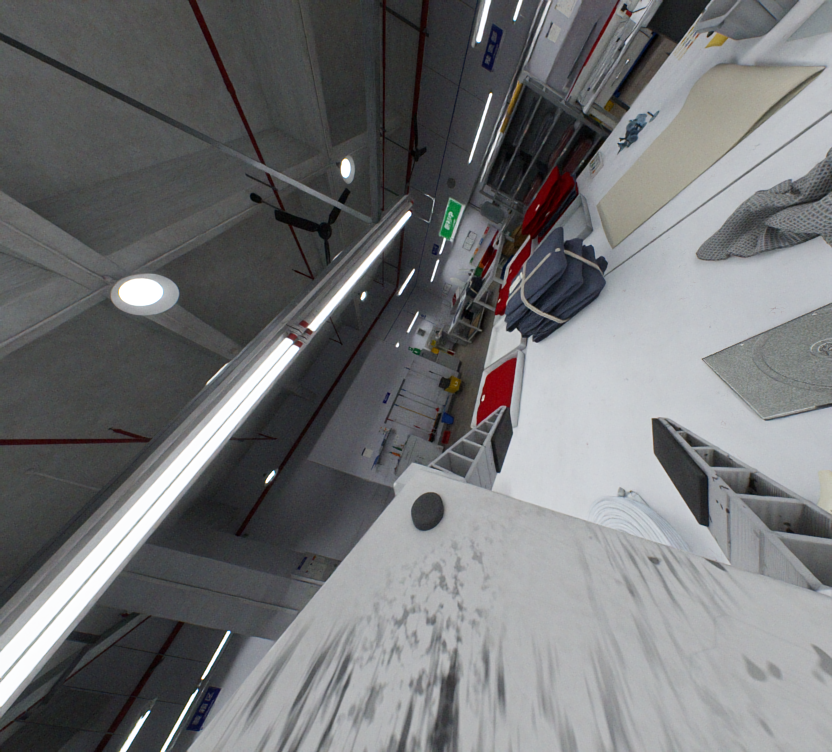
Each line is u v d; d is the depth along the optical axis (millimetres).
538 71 3881
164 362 2811
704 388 379
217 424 582
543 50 3682
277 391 4400
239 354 681
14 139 1413
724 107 554
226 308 3318
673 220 582
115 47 1609
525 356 1059
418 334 8790
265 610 2843
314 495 5512
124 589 2582
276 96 2592
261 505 5124
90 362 2170
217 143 1099
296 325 766
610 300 679
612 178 979
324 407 6498
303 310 798
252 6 2043
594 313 723
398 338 8417
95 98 1618
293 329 756
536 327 896
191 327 2298
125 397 2569
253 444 5583
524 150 2975
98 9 1494
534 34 3579
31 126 1446
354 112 3836
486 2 1923
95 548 434
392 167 5477
